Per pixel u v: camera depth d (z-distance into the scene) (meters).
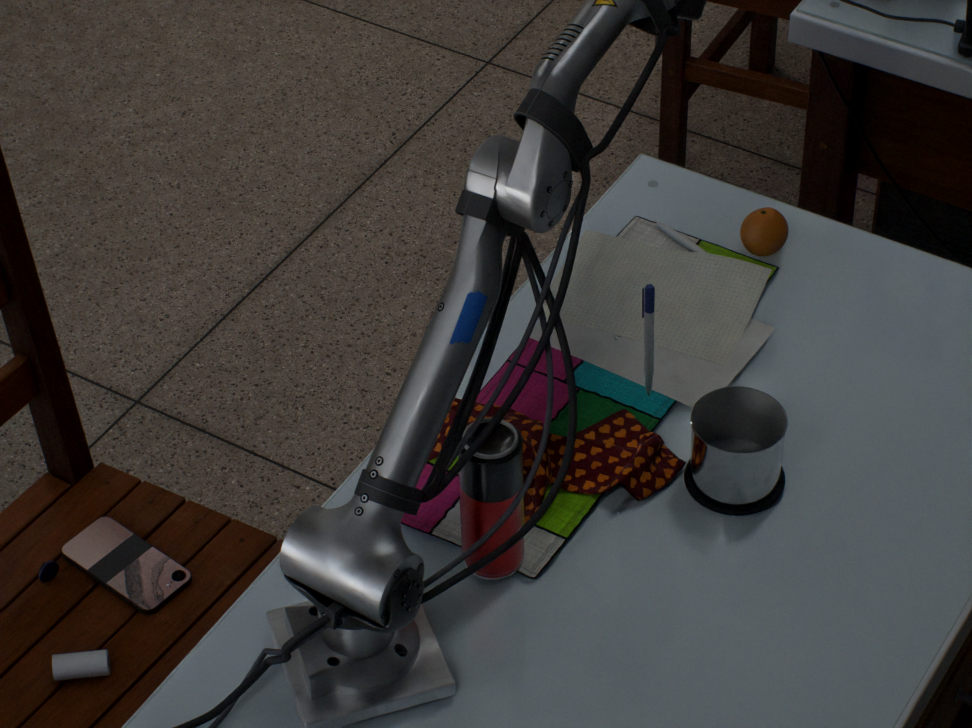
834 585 2.042
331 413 3.311
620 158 3.757
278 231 3.628
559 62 1.869
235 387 3.356
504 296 1.925
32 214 3.669
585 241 2.400
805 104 3.473
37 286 2.435
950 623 2.006
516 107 3.868
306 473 3.220
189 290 3.522
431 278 3.535
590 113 3.852
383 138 3.808
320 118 3.853
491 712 1.940
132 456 3.251
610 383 2.232
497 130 3.820
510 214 1.880
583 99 3.883
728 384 2.241
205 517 2.538
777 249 2.360
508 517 1.927
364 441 3.267
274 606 2.033
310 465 3.232
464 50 3.997
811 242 2.404
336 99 3.893
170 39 4.037
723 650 1.987
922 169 2.888
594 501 2.114
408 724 1.931
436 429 1.887
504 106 3.871
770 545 2.079
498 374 2.247
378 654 1.931
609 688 1.957
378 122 3.842
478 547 1.920
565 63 1.870
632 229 2.413
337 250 3.590
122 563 2.476
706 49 3.666
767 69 3.910
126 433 3.286
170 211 3.670
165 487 3.203
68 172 3.751
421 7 4.101
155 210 3.672
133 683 2.364
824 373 2.251
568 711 1.939
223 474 3.221
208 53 4.002
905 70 2.684
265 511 3.165
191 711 1.945
